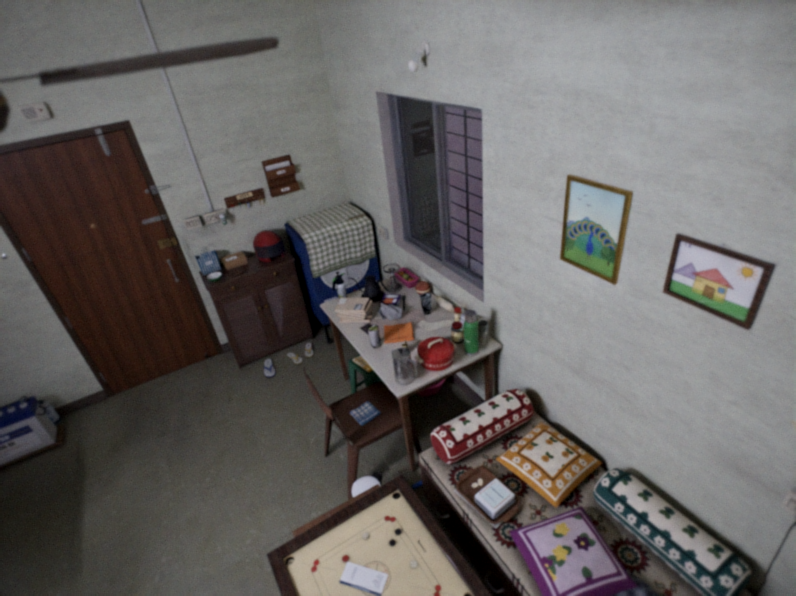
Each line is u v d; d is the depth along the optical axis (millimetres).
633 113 1589
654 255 1713
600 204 1832
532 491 2305
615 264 1864
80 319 3632
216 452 3356
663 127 1516
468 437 2432
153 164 3416
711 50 1318
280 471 3148
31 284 3368
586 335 2181
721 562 1758
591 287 2045
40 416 3496
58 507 3112
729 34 1267
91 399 3939
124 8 2958
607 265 1912
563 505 2225
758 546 1767
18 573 2748
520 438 2586
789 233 1311
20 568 2773
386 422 2841
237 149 3655
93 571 2703
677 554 1845
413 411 3467
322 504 2898
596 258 1950
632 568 1953
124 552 2781
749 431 1631
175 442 3485
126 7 2960
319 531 2238
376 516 2288
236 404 3758
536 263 2311
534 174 2104
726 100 1330
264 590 2499
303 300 4132
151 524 2920
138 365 4023
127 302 3750
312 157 3978
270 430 3475
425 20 2395
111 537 2876
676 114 1465
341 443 3290
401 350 2551
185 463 3303
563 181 1969
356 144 3720
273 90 3596
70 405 3875
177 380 4109
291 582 2053
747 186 1361
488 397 3071
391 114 3228
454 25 2217
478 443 2451
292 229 3929
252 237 4026
